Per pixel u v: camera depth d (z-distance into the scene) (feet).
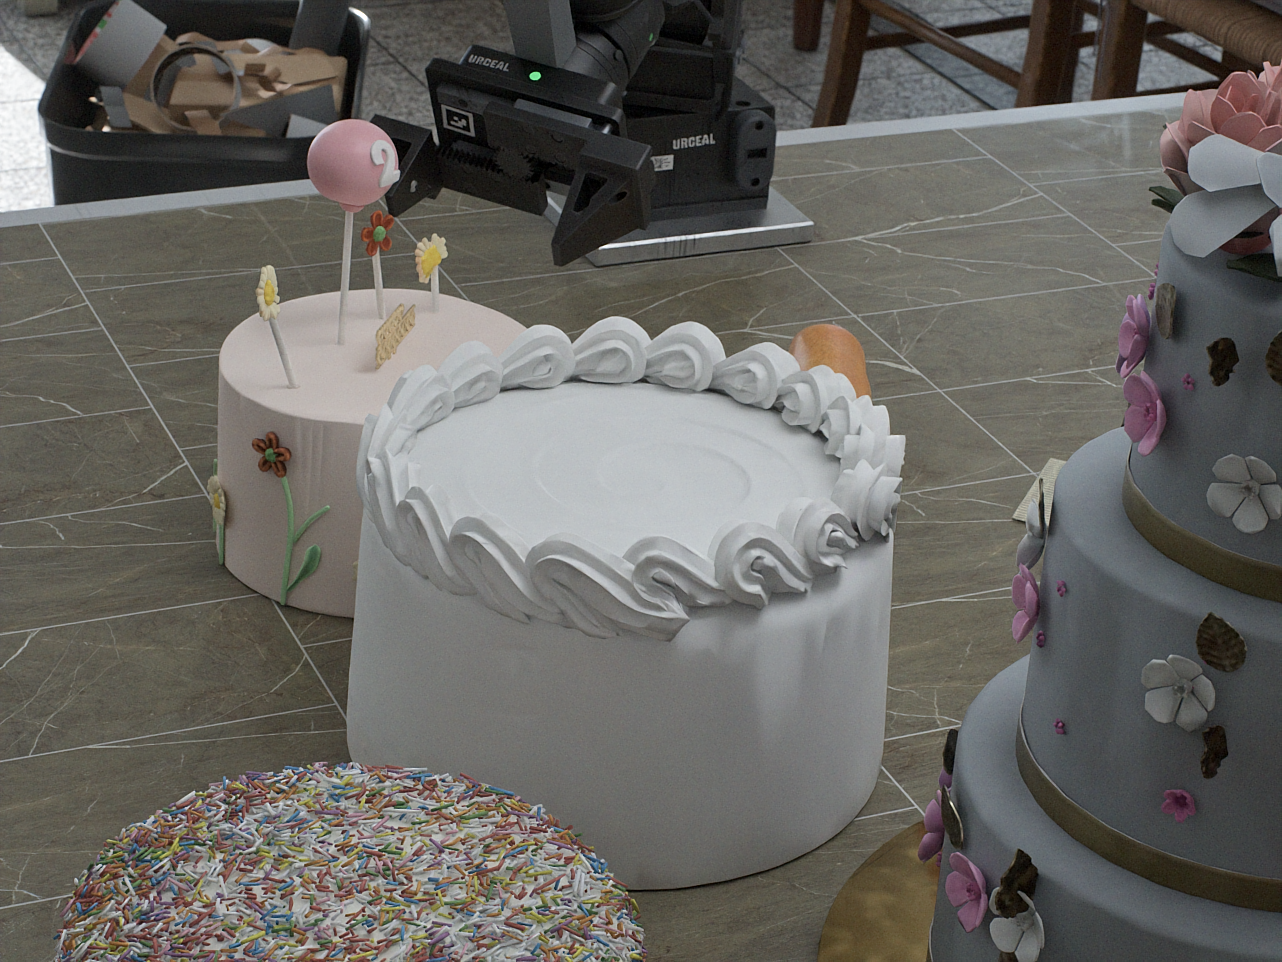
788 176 6.164
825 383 4.130
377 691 3.943
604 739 3.763
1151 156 6.409
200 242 5.671
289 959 3.283
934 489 4.935
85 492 4.745
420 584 3.797
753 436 4.119
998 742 3.531
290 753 4.104
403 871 3.422
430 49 14.208
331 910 3.360
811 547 3.774
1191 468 3.177
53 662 4.278
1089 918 3.266
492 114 4.711
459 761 3.845
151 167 8.592
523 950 3.327
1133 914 3.235
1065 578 3.298
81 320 5.324
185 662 4.301
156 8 9.630
